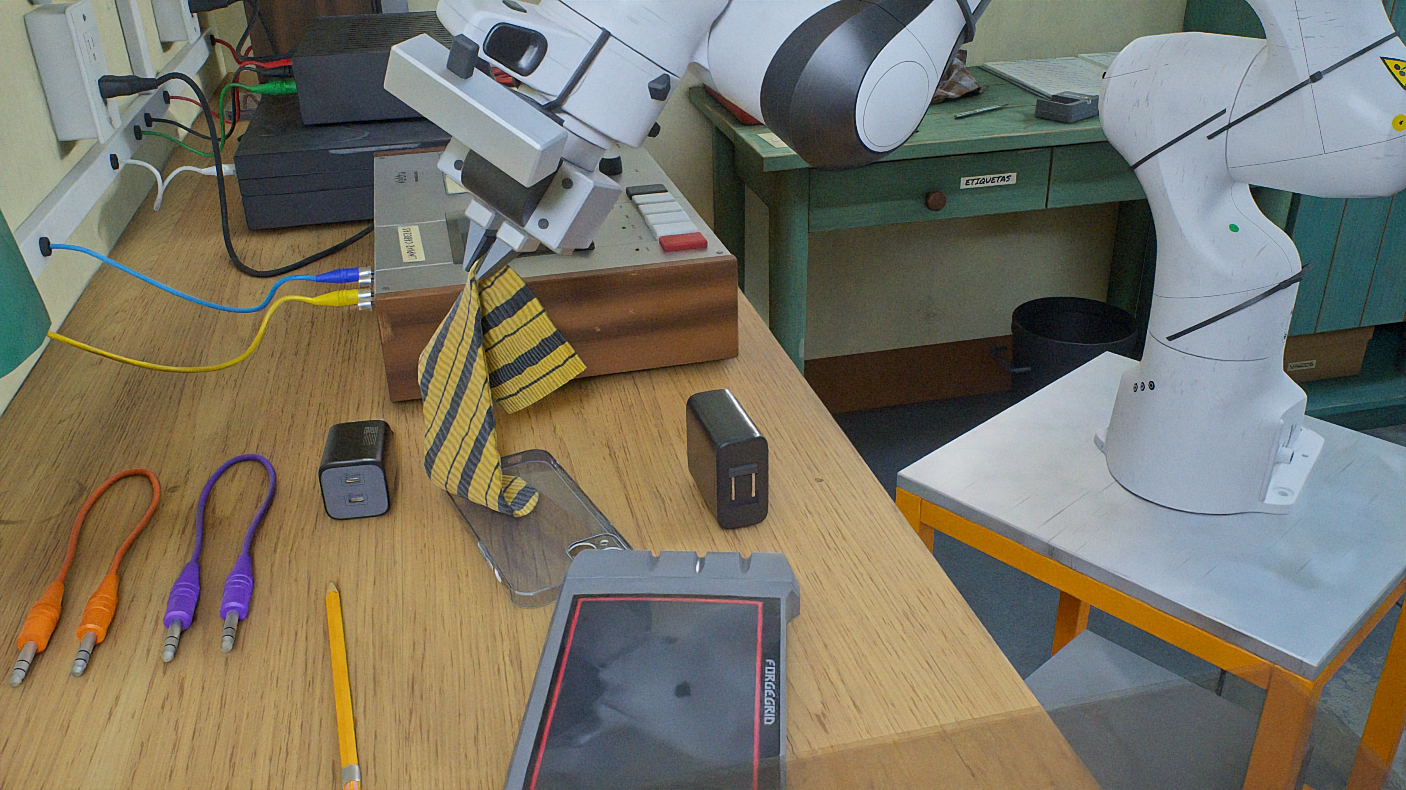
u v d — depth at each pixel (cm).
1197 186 92.7
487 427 67.1
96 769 52.5
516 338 71.6
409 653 59.2
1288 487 102.4
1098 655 133.0
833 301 242.9
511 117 54.0
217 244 116.7
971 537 103.9
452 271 84.2
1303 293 217.6
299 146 117.4
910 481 107.0
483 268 67.3
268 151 115.9
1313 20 82.0
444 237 91.0
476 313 67.2
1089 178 190.4
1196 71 90.0
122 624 61.9
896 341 250.8
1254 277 92.4
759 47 63.4
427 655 59.1
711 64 67.5
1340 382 244.1
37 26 100.5
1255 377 96.5
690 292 84.9
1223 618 87.8
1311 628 86.6
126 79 106.2
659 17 61.1
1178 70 90.9
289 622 61.7
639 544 67.5
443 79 54.1
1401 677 115.0
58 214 97.5
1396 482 104.6
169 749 53.5
